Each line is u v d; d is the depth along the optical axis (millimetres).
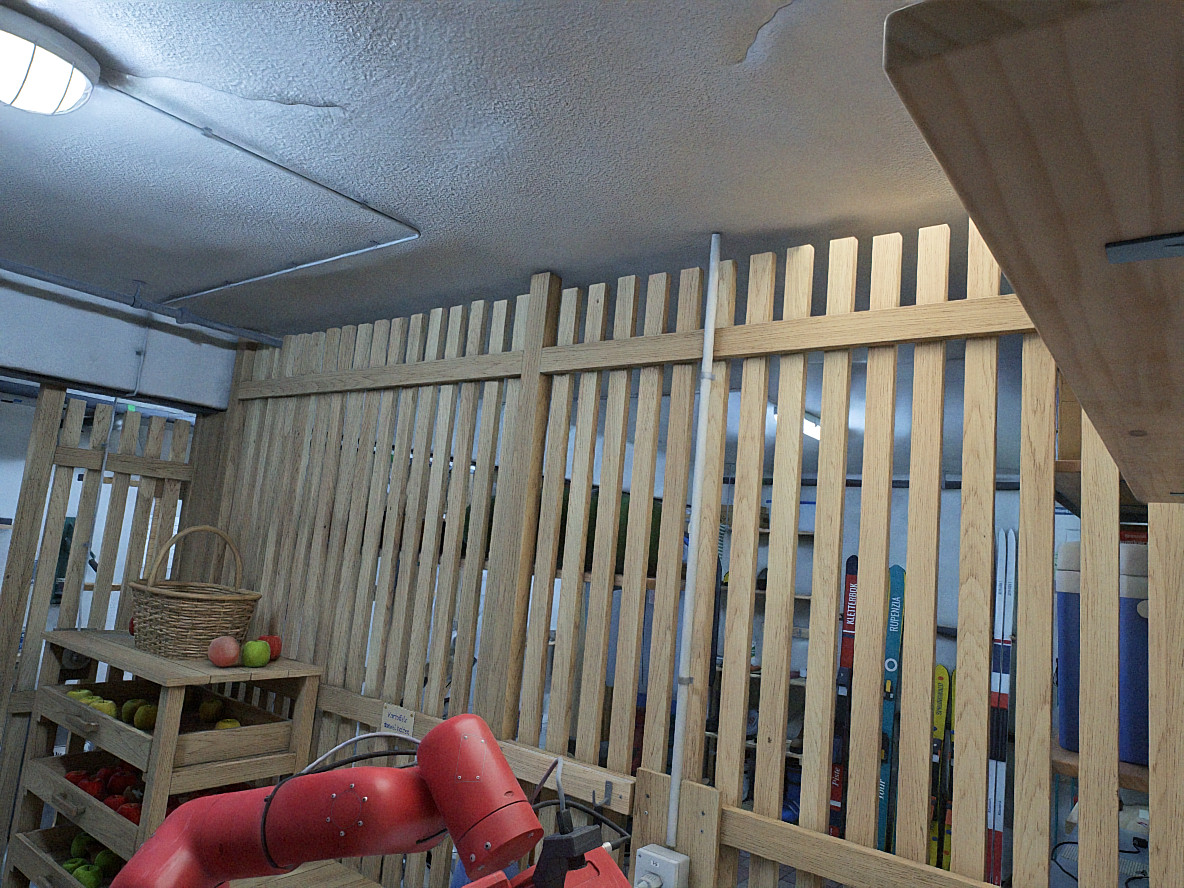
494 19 1008
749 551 1491
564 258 1818
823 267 1728
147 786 1838
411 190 1537
